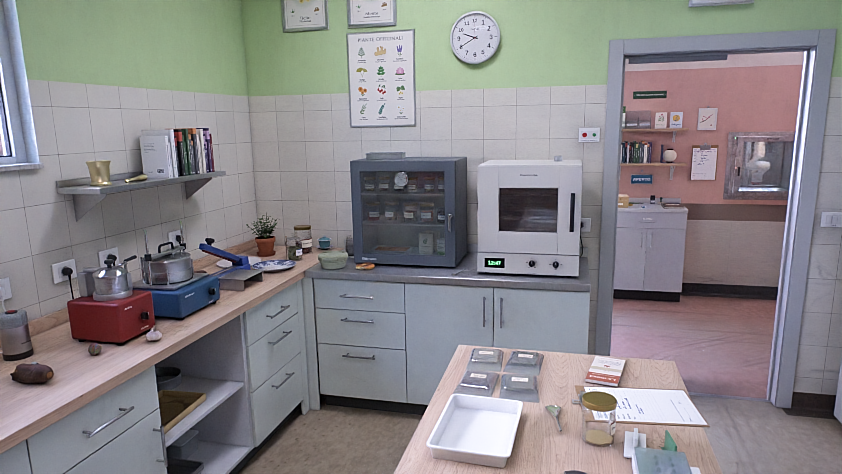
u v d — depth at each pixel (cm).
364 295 335.2
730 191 554.7
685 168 563.3
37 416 171.8
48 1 243.7
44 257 246.0
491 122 359.8
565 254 308.3
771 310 527.7
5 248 228.8
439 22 355.5
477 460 142.9
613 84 337.3
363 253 348.5
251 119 399.2
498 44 346.7
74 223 260.4
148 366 214.9
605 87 339.7
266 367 304.5
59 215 252.6
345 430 333.4
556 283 304.3
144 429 216.8
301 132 392.1
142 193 301.3
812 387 344.7
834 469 288.1
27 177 237.0
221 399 270.9
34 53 238.2
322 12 371.6
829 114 314.8
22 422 168.4
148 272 255.7
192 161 307.9
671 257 544.7
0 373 202.9
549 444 151.9
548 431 158.3
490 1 345.9
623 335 473.0
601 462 143.4
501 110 356.9
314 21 374.0
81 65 261.2
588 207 355.7
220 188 368.5
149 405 219.0
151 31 303.7
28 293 239.2
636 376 191.2
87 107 265.2
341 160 389.0
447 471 140.9
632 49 331.1
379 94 372.8
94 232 271.5
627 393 178.7
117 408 203.3
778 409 348.3
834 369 339.7
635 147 552.7
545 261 312.1
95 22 268.0
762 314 517.4
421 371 335.9
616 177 347.1
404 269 338.2
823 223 325.2
